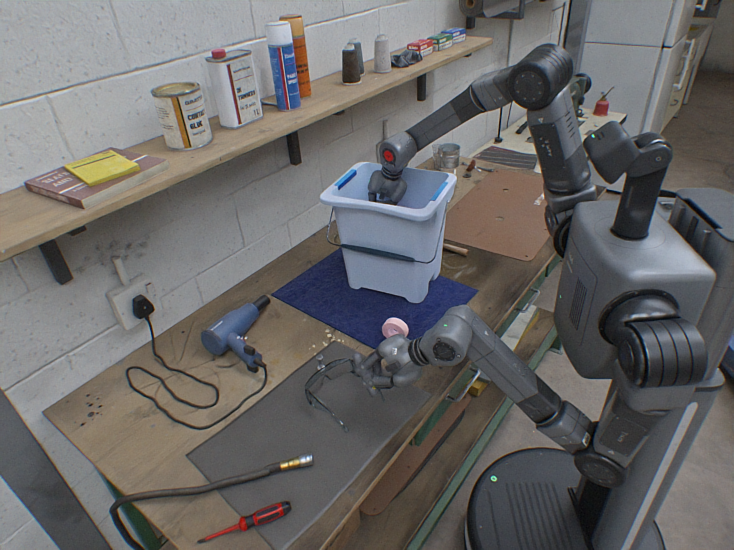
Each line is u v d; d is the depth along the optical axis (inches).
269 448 44.62
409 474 70.79
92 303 51.00
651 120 138.26
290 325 58.25
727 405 88.30
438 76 90.77
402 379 42.35
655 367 31.06
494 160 104.13
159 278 56.49
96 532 60.24
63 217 37.14
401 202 62.84
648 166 33.95
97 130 46.18
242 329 55.53
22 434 49.19
